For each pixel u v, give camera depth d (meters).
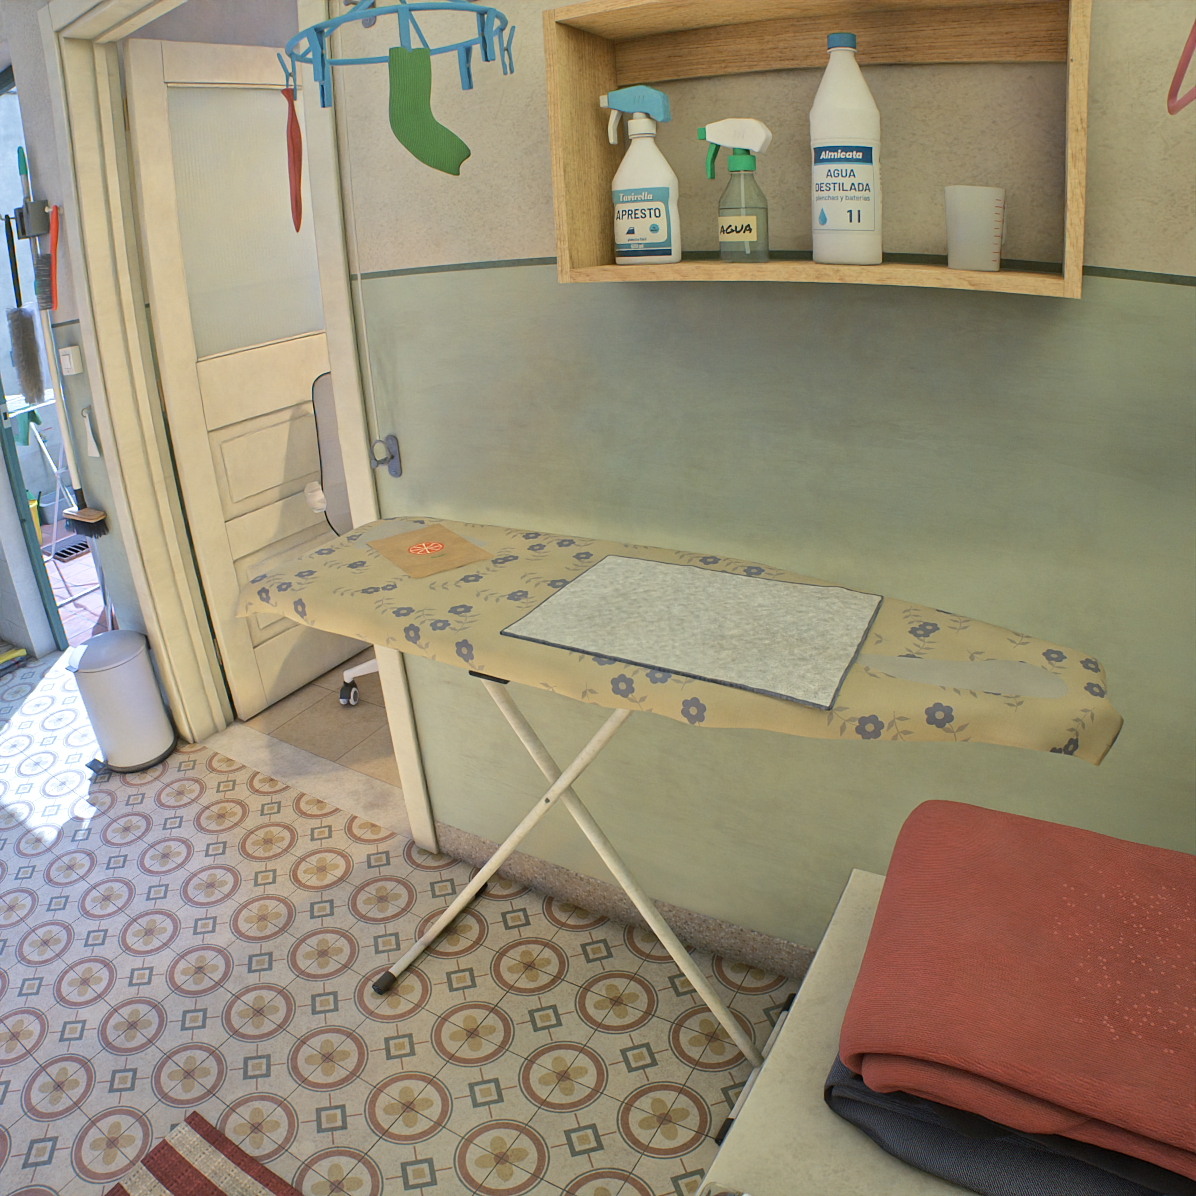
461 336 1.347
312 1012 1.493
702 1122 1.246
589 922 1.712
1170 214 0.774
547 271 1.221
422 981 1.573
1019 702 0.792
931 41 0.818
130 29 1.641
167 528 2.204
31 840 1.965
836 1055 0.538
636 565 1.173
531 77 1.101
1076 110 0.661
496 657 0.990
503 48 1.002
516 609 1.075
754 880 1.480
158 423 2.128
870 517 1.119
